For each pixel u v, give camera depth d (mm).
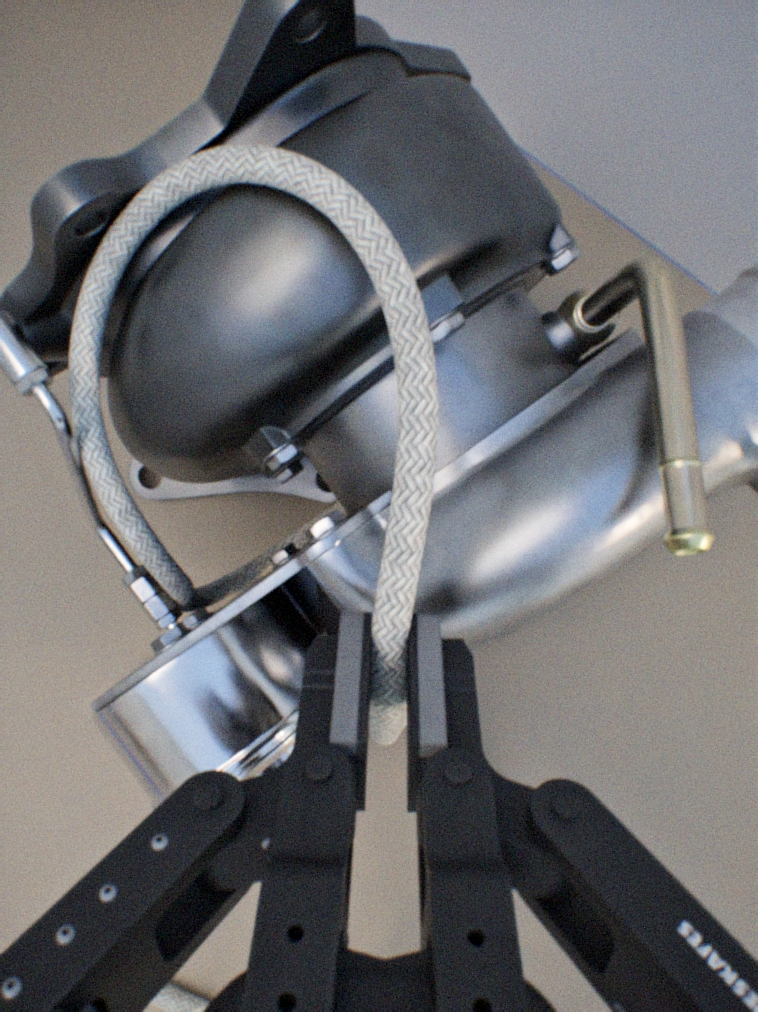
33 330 216
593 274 369
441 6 359
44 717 301
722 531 331
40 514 326
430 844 125
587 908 136
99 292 201
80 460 214
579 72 331
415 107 187
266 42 170
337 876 115
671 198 345
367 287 179
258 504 329
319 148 178
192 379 192
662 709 308
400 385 154
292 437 210
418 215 180
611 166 356
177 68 400
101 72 398
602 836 126
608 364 199
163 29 408
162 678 212
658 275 175
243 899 283
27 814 290
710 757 303
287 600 243
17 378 194
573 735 304
